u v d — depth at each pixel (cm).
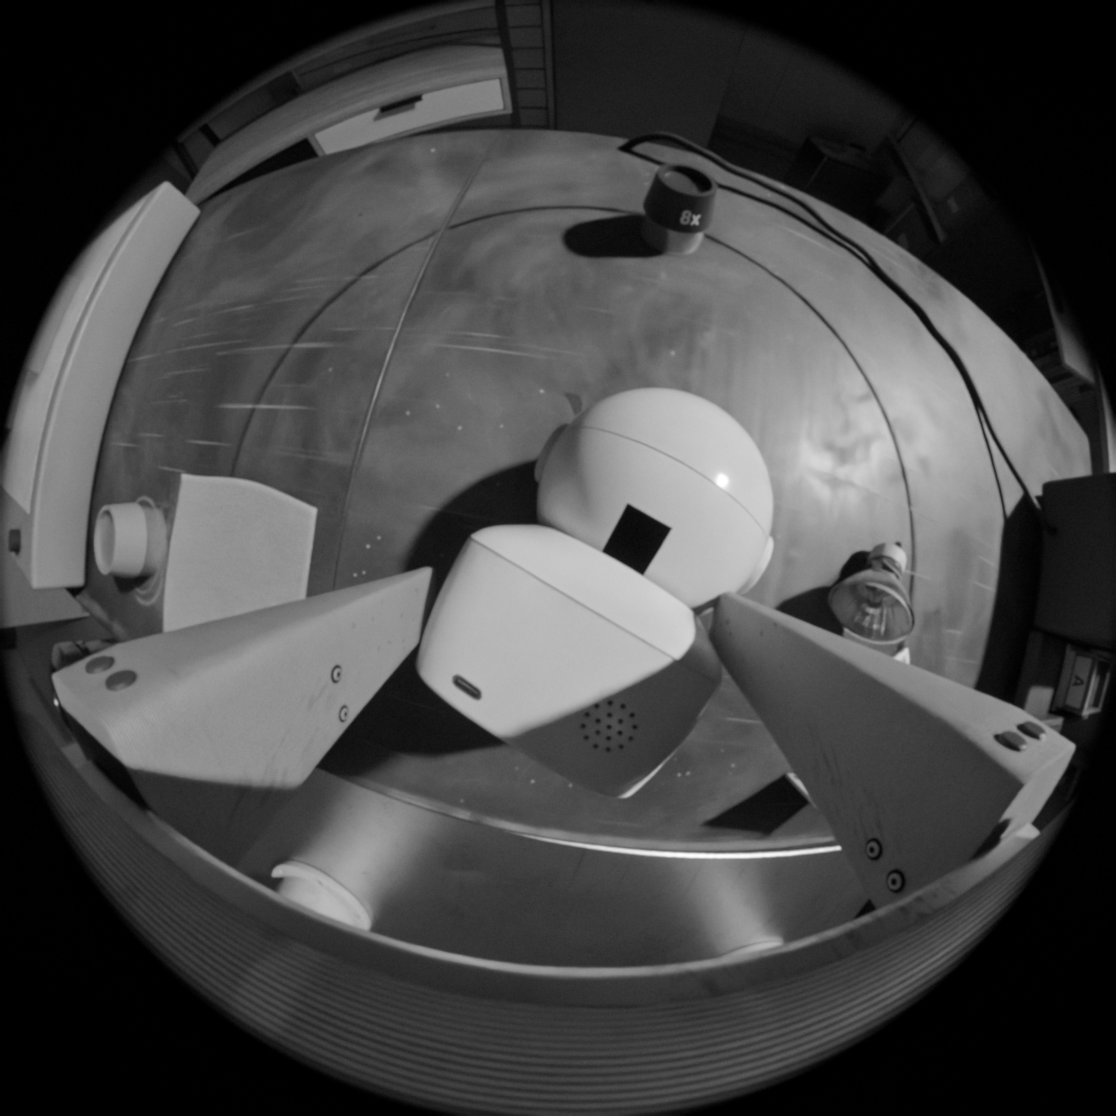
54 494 13.4
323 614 5.8
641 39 34.7
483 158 17.4
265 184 17.8
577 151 17.3
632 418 9.9
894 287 16.6
